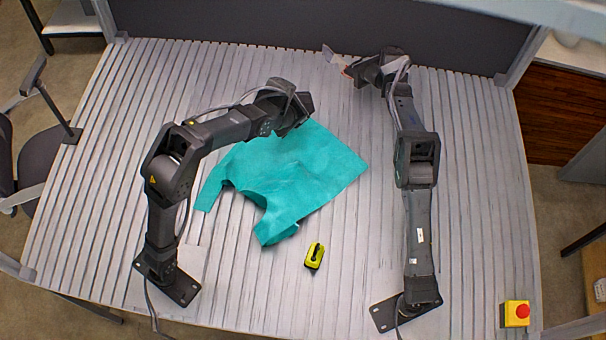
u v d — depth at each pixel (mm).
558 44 1456
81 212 1099
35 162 1621
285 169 1165
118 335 1704
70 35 2364
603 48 1479
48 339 1656
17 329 1659
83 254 1032
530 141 1924
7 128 1528
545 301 1821
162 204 747
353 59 1415
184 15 1325
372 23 1270
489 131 1281
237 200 1130
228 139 821
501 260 1061
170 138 740
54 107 1070
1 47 2599
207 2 1268
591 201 2110
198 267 1026
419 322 971
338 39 1351
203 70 1355
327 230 1096
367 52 1386
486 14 1155
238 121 842
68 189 1126
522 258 1070
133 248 1050
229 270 1034
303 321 977
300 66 1374
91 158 1193
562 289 1850
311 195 1110
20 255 1851
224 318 985
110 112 1263
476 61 1337
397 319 936
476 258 1064
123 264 1027
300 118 1037
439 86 1361
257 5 1262
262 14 1293
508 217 1139
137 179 1150
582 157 1949
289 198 1060
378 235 1106
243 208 1130
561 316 1778
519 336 953
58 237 1051
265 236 1026
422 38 1292
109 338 1693
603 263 1753
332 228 1099
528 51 1198
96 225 1076
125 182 1144
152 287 994
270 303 998
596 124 1719
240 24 1341
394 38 1312
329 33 1333
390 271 1036
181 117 1259
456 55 1330
